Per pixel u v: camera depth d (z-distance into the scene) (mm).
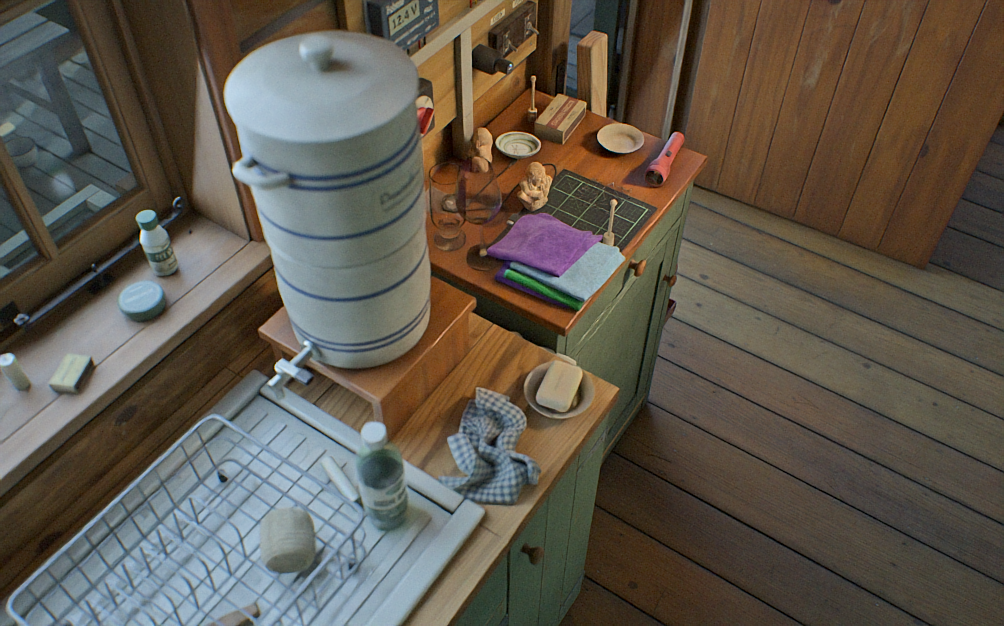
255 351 1543
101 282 1388
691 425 2511
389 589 1256
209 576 1197
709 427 2508
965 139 2549
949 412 2545
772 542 2275
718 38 2765
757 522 2312
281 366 1274
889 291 2856
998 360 2671
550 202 1795
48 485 1284
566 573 1842
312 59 1047
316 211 1097
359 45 1117
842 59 2593
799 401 2568
